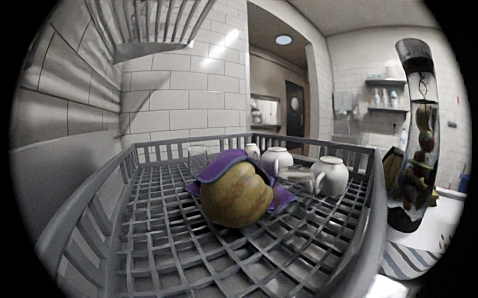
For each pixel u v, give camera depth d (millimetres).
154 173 340
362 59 1101
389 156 182
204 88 643
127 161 235
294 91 3029
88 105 172
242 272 95
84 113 158
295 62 2775
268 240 141
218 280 76
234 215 116
